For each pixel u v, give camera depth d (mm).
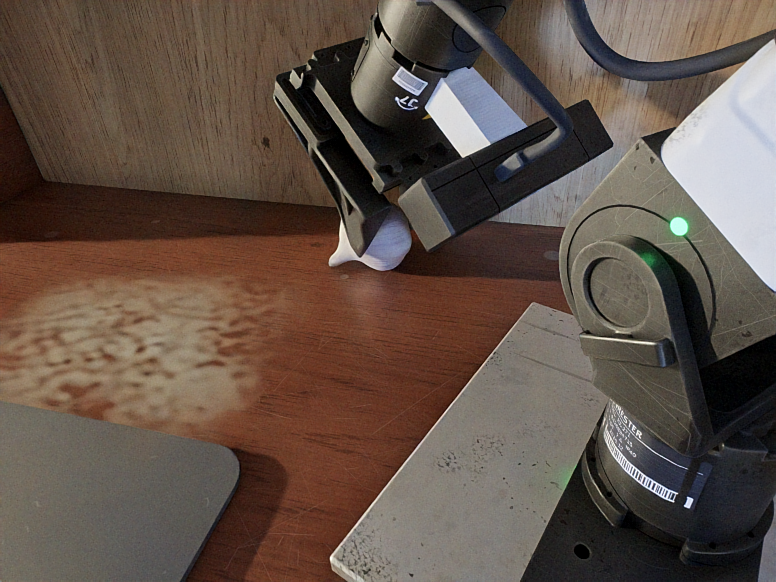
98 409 302
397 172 300
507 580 210
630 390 176
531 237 441
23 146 536
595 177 423
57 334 357
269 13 411
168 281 404
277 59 430
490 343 336
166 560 226
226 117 471
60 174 554
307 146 335
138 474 261
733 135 132
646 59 369
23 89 506
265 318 364
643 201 158
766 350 198
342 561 218
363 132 301
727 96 133
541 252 422
